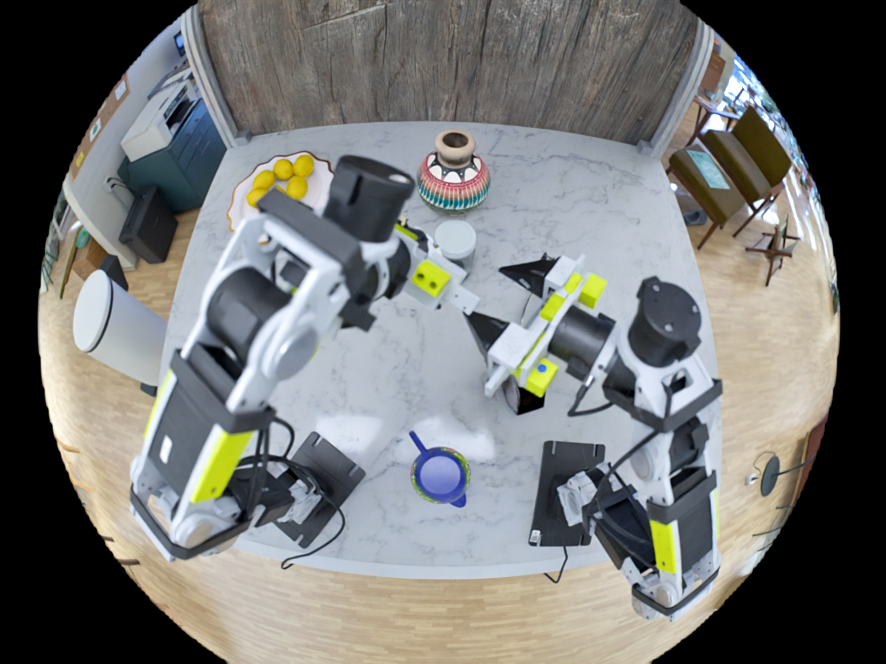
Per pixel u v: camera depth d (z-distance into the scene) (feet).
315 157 2.926
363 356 2.428
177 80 4.371
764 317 5.673
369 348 2.446
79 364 5.061
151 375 4.472
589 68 2.407
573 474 1.950
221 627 3.509
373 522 2.069
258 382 0.742
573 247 2.730
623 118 2.878
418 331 2.490
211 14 1.487
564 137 3.158
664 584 0.834
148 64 3.651
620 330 1.060
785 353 5.391
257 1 1.597
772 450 4.669
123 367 3.841
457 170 2.345
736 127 5.705
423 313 2.532
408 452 2.227
